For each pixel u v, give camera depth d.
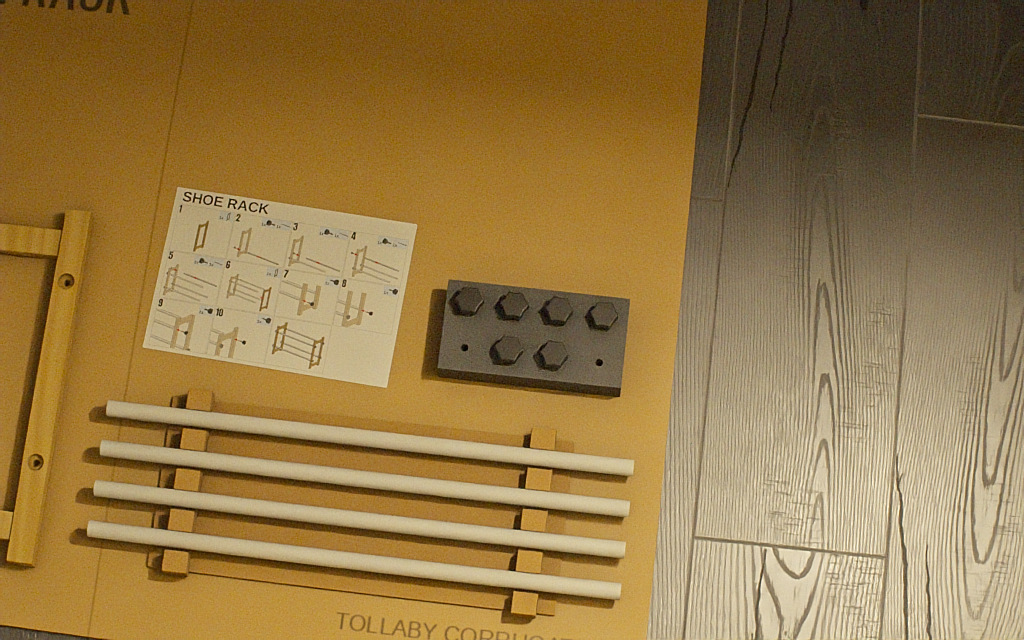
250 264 2.332
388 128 2.373
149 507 2.261
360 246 2.336
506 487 2.239
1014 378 2.292
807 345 2.306
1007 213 2.343
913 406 2.285
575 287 2.320
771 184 2.356
